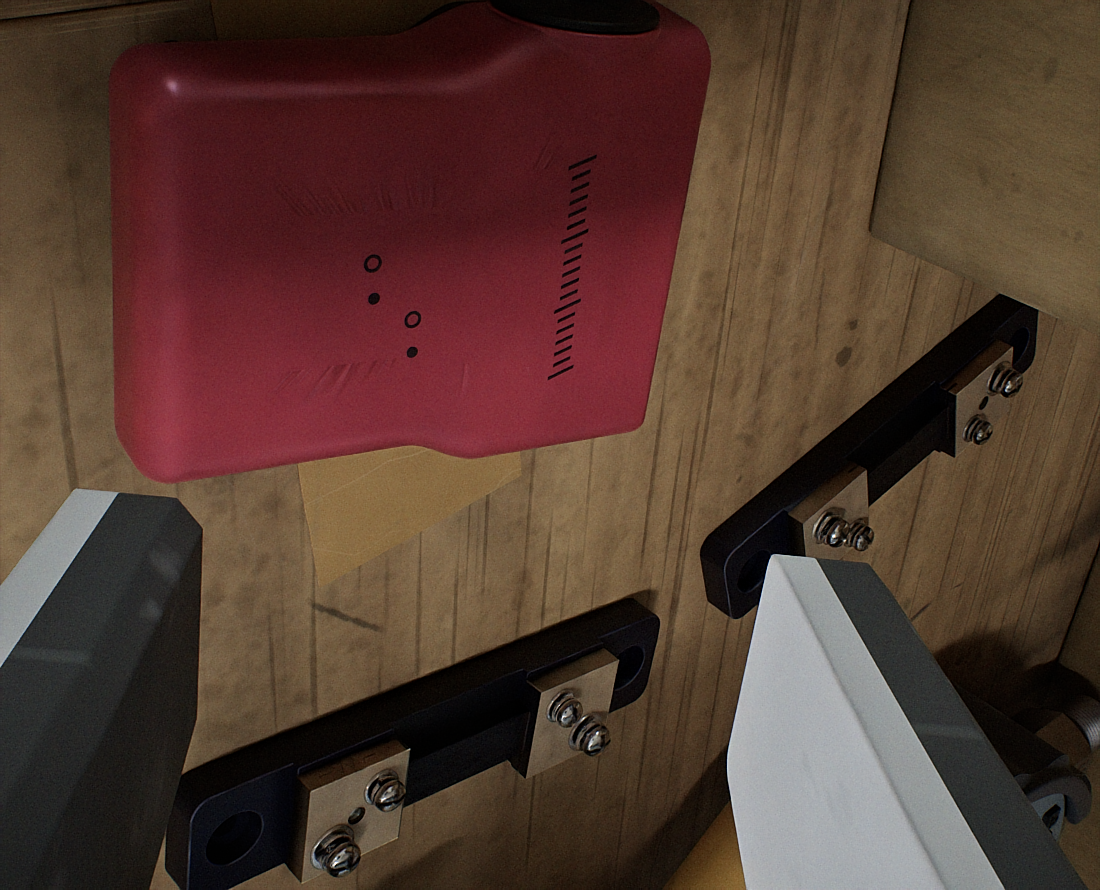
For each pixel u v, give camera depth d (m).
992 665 0.509
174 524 0.101
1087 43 0.278
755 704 0.109
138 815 0.090
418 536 0.279
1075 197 0.290
